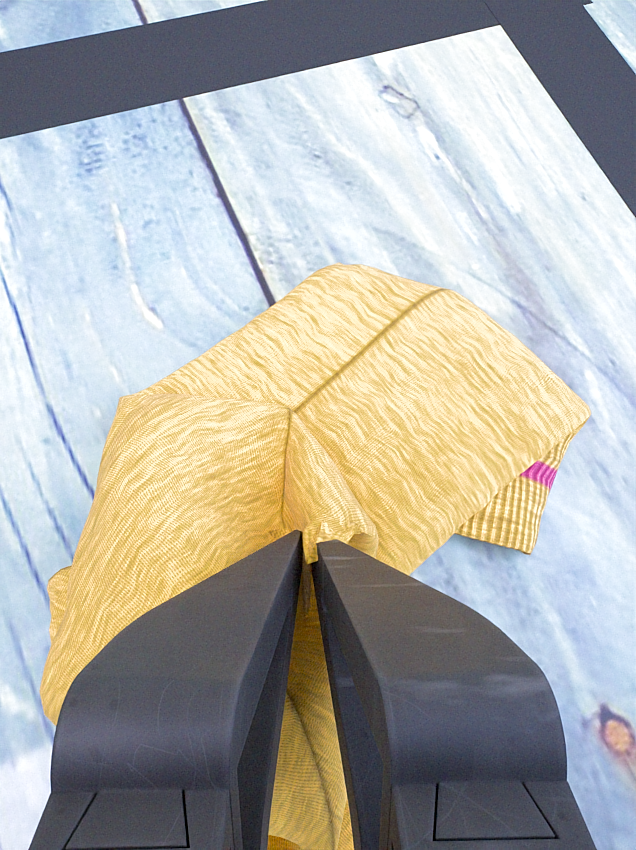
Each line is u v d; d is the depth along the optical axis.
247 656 0.076
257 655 0.081
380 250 0.195
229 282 0.186
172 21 0.224
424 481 0.156
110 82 0.211
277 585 0.103
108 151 0.200
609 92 0.228
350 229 0.197
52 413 0.167
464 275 0.194
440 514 0.155
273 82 0.217
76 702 0.067
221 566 0.126
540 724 0.067
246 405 0.150
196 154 0.203
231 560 0.129
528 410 0.158
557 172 0.212
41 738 0.139
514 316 0.190
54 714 0.123
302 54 0.223
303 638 0.135
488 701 0.067
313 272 0.190
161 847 0.061
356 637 0.083
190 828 0.062
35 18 0.219
